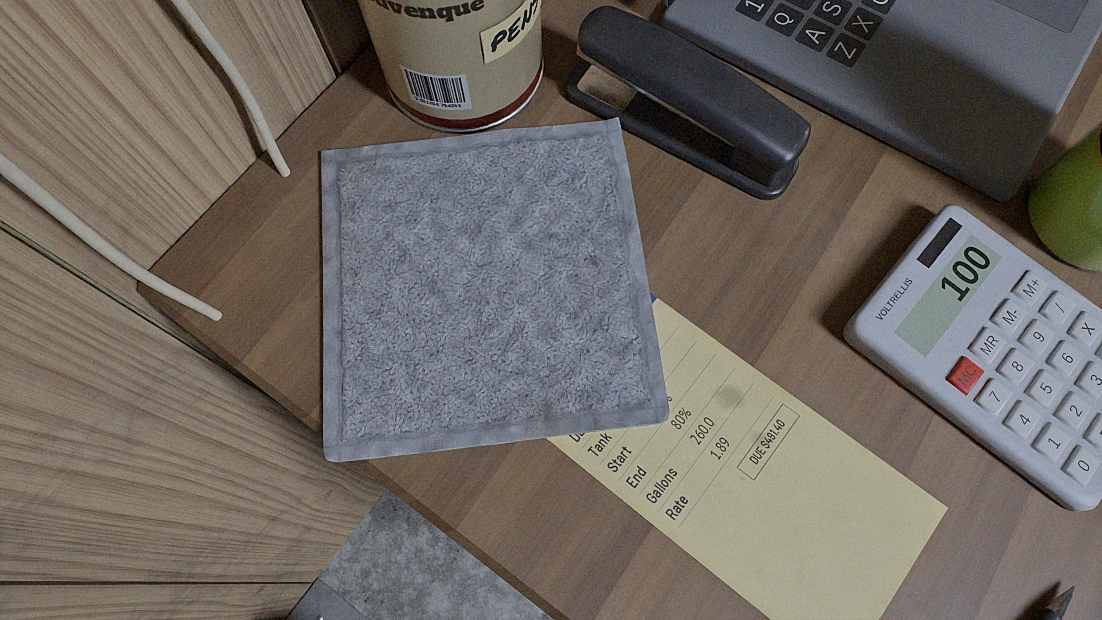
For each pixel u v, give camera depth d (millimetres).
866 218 434
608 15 415
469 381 400
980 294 398
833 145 451
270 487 762
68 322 407
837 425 393
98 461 499
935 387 382
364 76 474
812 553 371
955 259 403
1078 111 456
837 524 375
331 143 458
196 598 765
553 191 439
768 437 391
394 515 1119
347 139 458
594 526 378
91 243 321
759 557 370
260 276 428
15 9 292
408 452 388
